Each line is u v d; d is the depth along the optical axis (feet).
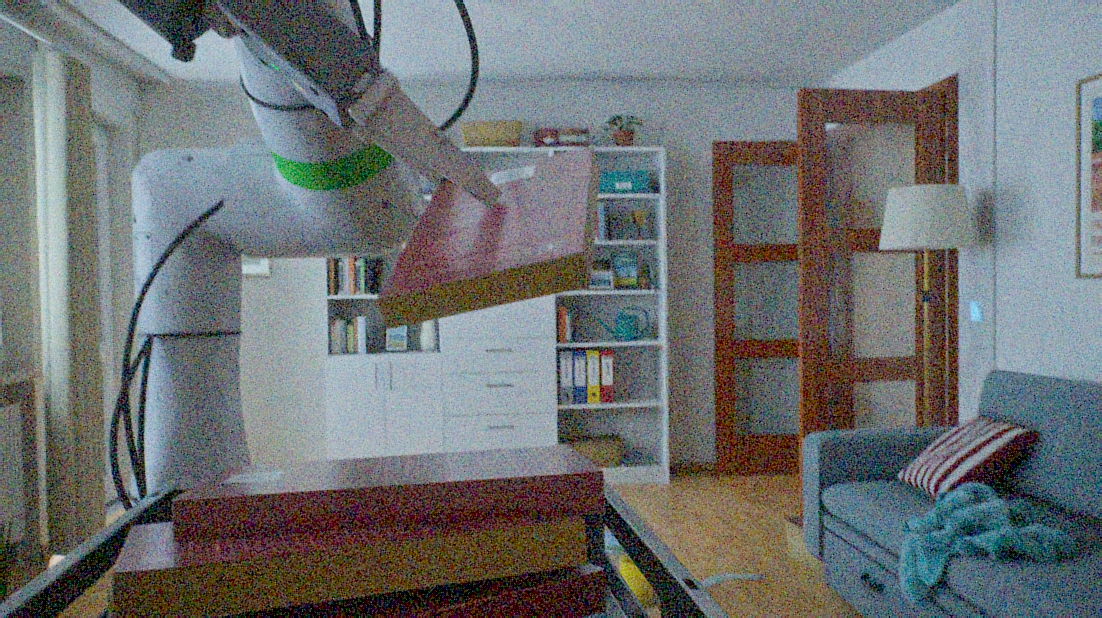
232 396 3.118
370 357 17.603
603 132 18.718
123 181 17.631
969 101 13.631
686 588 1.147
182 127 18.264
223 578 1.101
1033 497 10.386
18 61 13.293
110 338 17.463
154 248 2.985
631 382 19.139
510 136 17.865
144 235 3.000
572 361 18.048
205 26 1.881
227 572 1.103
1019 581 7.673
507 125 17.825
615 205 18.991
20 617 1.122
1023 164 12.327
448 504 1.289
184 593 1.085
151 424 3.012
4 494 12.845
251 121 18.377
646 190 18.170
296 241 2.967
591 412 19.085
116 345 17.717
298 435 18.657
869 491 11.005
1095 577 7.672
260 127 2.689
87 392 13.613
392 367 17.645
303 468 1.507
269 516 1.254
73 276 13.324
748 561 13.093
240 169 2.921
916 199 12.535
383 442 17.676
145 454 3.010
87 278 13.700
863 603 10.457
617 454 18.271
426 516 1.284
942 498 9.611
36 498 13.731
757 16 14.453
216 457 3.033
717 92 19.189
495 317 17.789
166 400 3.002
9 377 12.703
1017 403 10.746
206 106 18.292
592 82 18.952
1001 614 7.657
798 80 19.108
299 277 18.558
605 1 13.565
